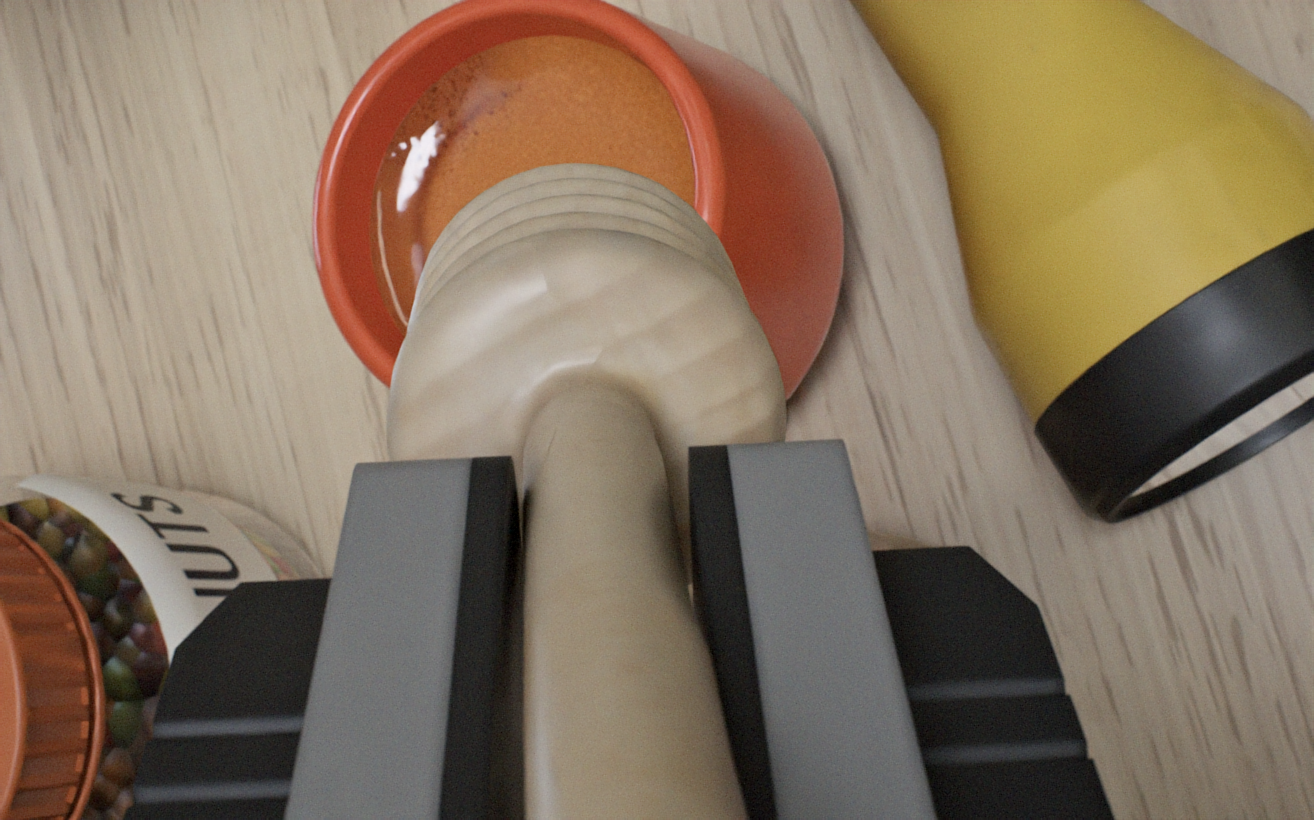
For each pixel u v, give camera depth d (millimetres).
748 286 277
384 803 69
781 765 70
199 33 367
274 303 356
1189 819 296
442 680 75
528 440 102
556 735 65
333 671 76
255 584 89
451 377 106
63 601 282
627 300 105
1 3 383
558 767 62
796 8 329
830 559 82
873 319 320
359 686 75
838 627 77
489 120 292
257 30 363
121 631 313
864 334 320
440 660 76
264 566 326
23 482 306
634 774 59
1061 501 307
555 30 284
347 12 357
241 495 354
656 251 106
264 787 77
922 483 315
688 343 106
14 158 378
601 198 117
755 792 69
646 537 82
